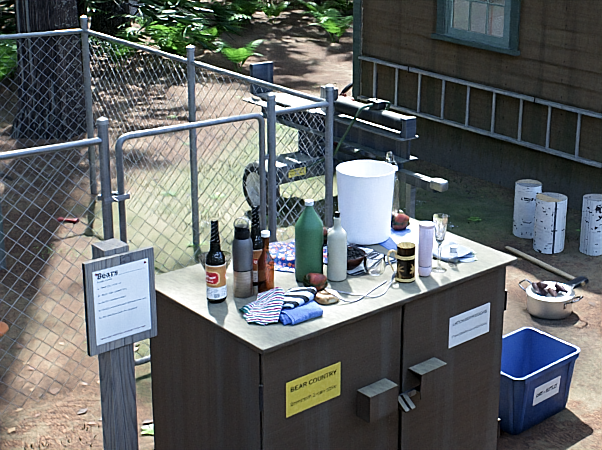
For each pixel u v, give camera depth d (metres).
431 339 4.106
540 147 8.447
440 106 9.243
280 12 15.551
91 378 5.299
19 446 4.671
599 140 8.106
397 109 9.506
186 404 3.869
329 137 5.960
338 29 14.662
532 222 7.639
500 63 8.667
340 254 3.973
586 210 7.350
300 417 3.664
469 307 4.242
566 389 5.220
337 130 7.841
